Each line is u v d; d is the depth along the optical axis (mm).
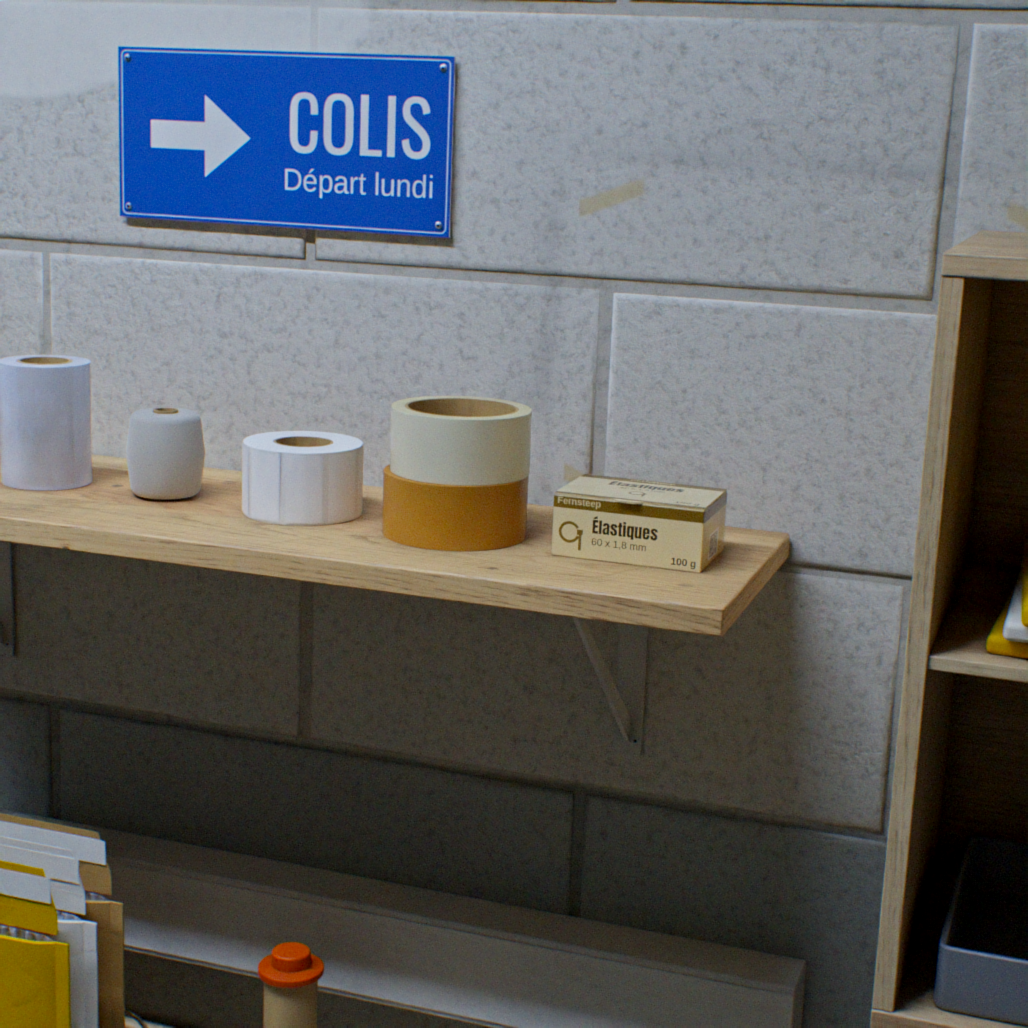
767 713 1407
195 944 1567
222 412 1513
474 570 1216
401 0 1390
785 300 1339
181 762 1599
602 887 1486
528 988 1465
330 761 1548
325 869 1572
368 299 1448
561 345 1402
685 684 1425
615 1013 1443
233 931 1551
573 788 1480
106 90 1487
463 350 1430
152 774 1612
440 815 1522
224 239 1480
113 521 1314
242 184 1456
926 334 1306
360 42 1404
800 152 1310
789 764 1409
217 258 1489
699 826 1445
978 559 1320
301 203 1442
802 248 1324
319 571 1238
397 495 1276
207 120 1455
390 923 1496
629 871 1474
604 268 1377
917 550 1068
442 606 1482
